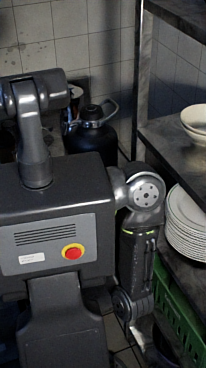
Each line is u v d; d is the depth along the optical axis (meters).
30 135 0.706
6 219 0.739
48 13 1.619
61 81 0.692
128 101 2.018
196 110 1.116
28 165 0.745
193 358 1.298
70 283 0.908
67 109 1.600
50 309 0.912
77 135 1.326
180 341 1.365
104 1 1.675
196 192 0.939
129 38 1.816
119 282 1.035
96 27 1.728
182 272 1.179
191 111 1.111
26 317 0.972
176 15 0.823
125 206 0.911
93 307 0.994
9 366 1.851
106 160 1.344
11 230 0.756
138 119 1.142
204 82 1.409
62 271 0.862
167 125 1.170
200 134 1.028
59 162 0.850
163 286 1.354
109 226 0.803
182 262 1.208
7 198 0.766
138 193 0.847
